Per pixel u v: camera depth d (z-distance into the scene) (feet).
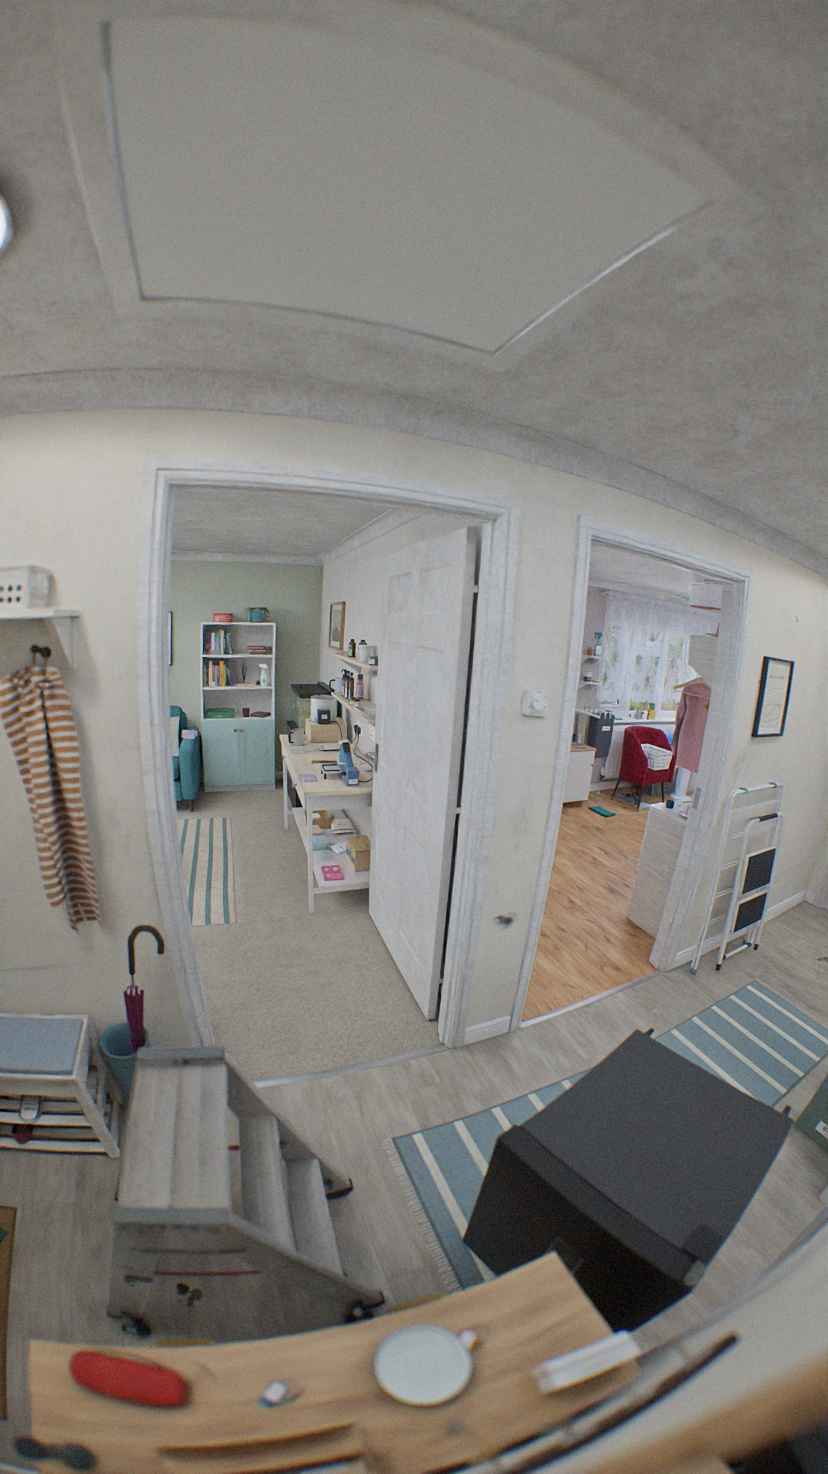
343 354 2.969
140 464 3.270
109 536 3.326
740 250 1.323
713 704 6.777
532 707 5.076
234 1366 0.899
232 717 14.680
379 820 8.388
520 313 2.300
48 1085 3.141
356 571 11.426
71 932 3.869
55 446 2.939
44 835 3.306
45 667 3.147
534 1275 1.488
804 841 8.849
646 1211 2.093
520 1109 4.966
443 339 2.695
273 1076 5.225
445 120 0.923
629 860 12.000
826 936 8.077
